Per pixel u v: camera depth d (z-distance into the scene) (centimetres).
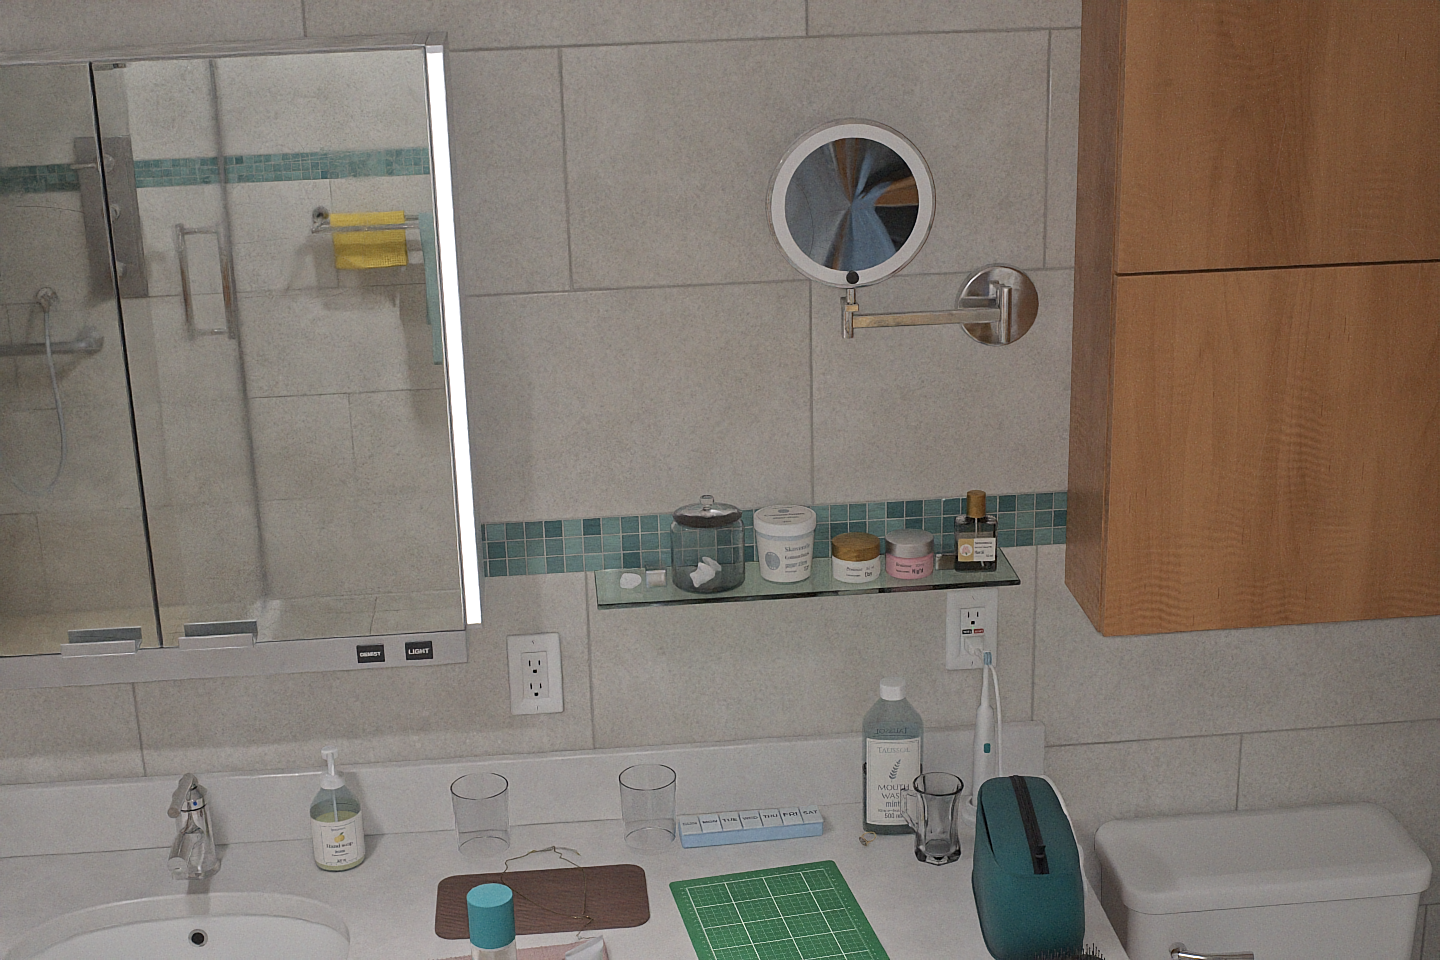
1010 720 277.3
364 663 251.5
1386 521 251.5
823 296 255.5
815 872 259.1
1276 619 254.5
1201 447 246.0
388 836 271.4
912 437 262.7
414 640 251.1
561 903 253.1
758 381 258.4
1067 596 272.0
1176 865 269.3
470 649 266.8
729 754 272.5
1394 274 241.0
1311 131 234.4
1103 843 276.5
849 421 261.2
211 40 238.6
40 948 252.8
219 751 268.4
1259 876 266.1
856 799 276.5
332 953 257.0
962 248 255.1
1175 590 252.0
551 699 269.4
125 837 268.6
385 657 251.5
